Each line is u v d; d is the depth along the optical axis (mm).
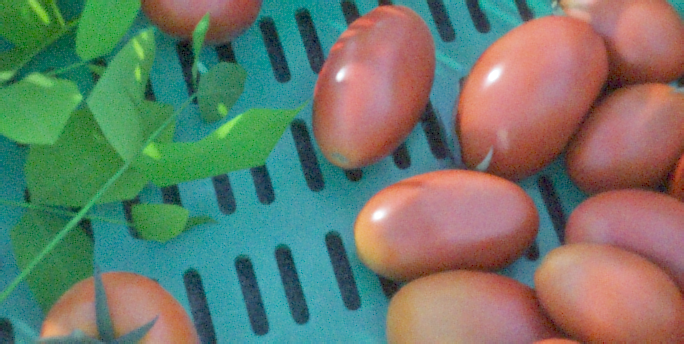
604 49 413
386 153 412
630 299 349
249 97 442
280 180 428
